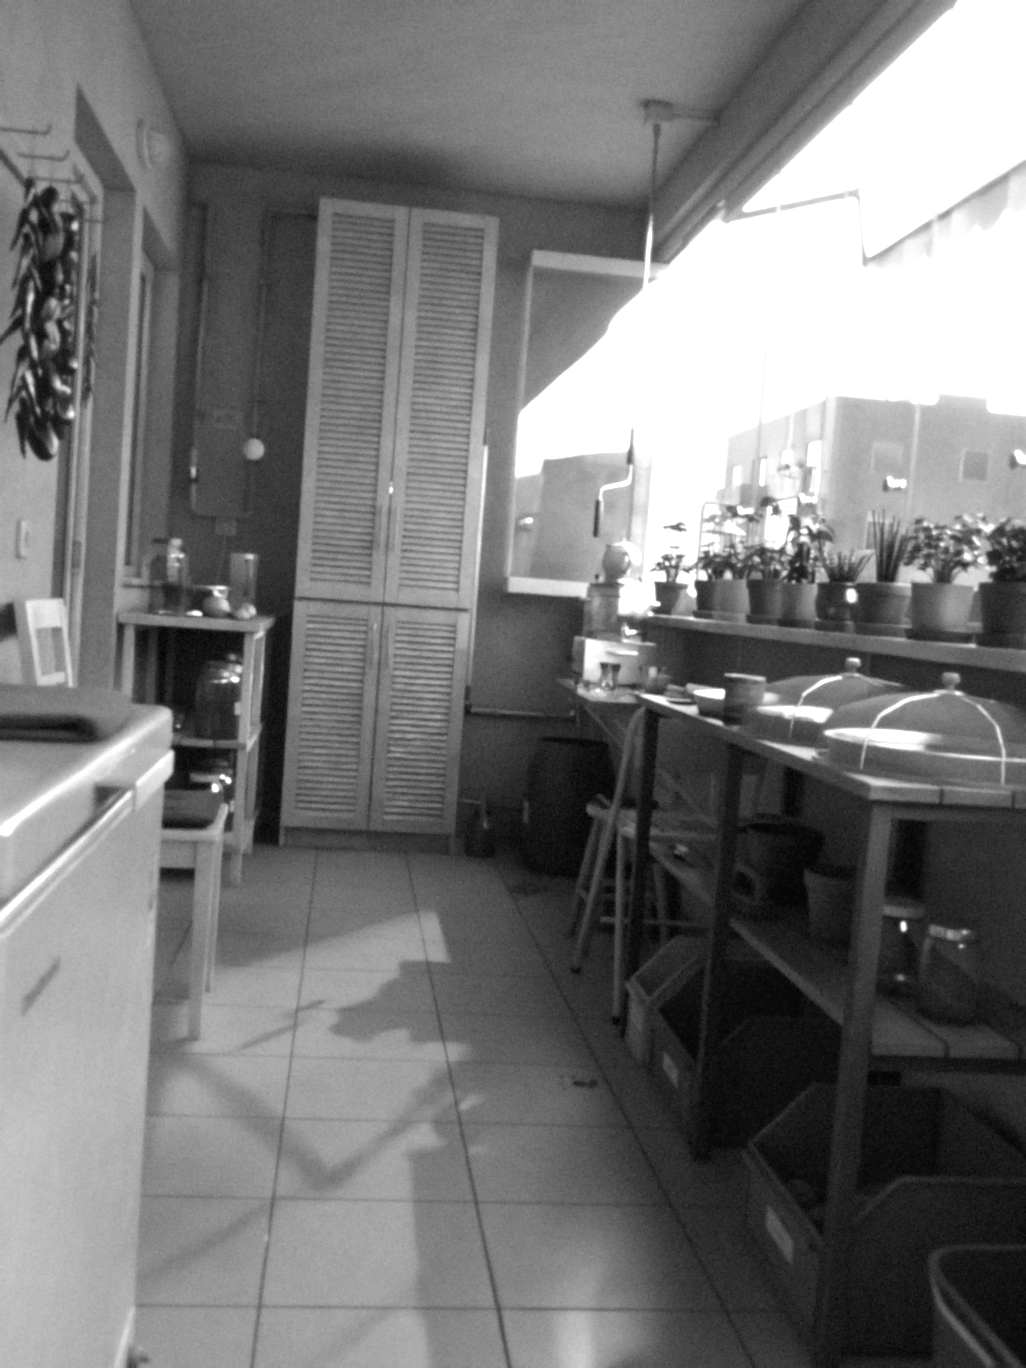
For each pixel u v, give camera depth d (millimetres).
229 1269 1962
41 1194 996
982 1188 1863
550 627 5544
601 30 3780
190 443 5320
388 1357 1769
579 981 3585
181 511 5336
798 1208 1953
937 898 2410
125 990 1348
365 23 3852
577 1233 2155
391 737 5094
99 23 3429
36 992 929
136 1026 1446
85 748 1138
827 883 2252
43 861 917
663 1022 2786
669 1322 1907
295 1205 2178
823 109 3488
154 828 1485
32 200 2524
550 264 5210
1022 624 2061
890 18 3037
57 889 981
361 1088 2707
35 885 927
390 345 4970
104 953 1206
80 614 4167
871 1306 1857
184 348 5290
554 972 3654
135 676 4724
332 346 4955
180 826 2925
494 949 3845
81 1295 1204
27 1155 938
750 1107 2549
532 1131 2554
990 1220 1868
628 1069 2934
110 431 4155
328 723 5054
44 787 936
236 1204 2167
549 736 5579
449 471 5039
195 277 5274
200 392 5240
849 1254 1799
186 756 5411
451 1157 2409
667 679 3851
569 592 5318
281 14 3833
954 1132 2158
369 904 4276
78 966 1084
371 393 4984
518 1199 2261
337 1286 1937
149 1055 2803
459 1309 1900
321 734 5059
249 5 3789
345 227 4922
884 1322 1861
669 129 4522
